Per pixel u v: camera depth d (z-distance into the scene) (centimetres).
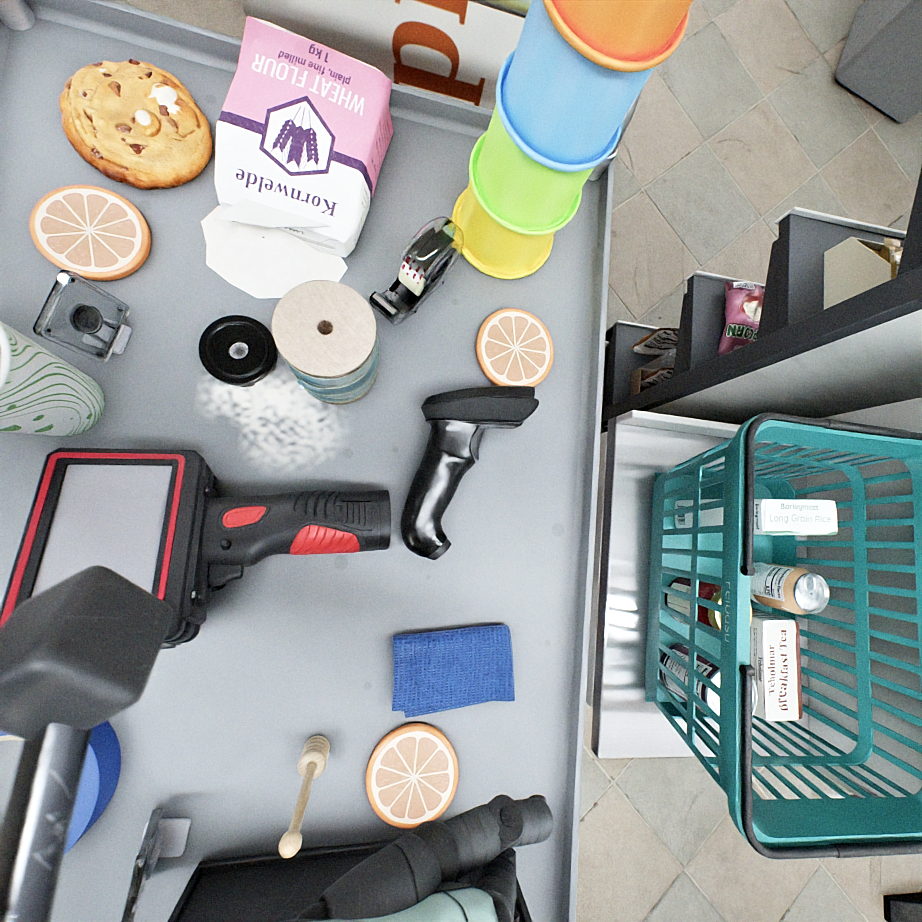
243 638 35.7
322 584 37.3
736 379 82.6
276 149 35.6
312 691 36.3
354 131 36.5
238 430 37.1
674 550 62.3
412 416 40.2
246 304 38.3
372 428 39.4
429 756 36.9
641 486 70.5
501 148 31.1
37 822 8.5
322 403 38.7
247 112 35.1
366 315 31.4
